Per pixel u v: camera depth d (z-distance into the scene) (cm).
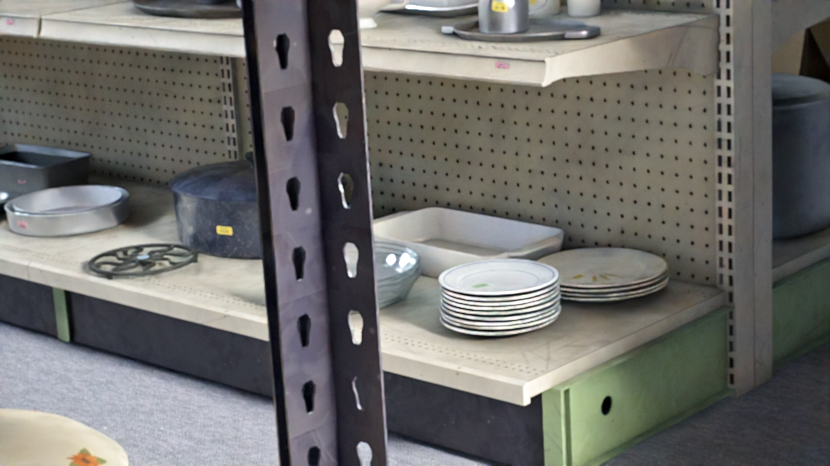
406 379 242.8
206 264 282.4
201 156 329.0
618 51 226.1
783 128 272.2
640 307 247.0
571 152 267.8
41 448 94.2
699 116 250.2
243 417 259.7
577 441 229.4
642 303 248.8
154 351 281.7
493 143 278.2
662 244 260.0
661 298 250.6
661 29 232.8
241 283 270.5
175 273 278.2
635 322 240.5
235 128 318.5
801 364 268.3
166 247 294.3
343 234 92.2
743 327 254.6
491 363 227.6
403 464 238.4
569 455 227.6
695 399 250.1
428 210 287.9
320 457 95.5
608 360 232.7
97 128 349.2
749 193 250.9
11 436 95.1
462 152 283.3
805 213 277.1
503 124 275.9
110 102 344.3
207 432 254.5
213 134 325.1
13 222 308.7
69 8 292.7
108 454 96.1
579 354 228.8
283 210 90.8
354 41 88.4
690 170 253.5
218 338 269.6
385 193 297.6
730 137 246.1
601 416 232.8
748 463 232.0
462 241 284.3
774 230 276.6
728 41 246.8
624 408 236.7
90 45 344.5
